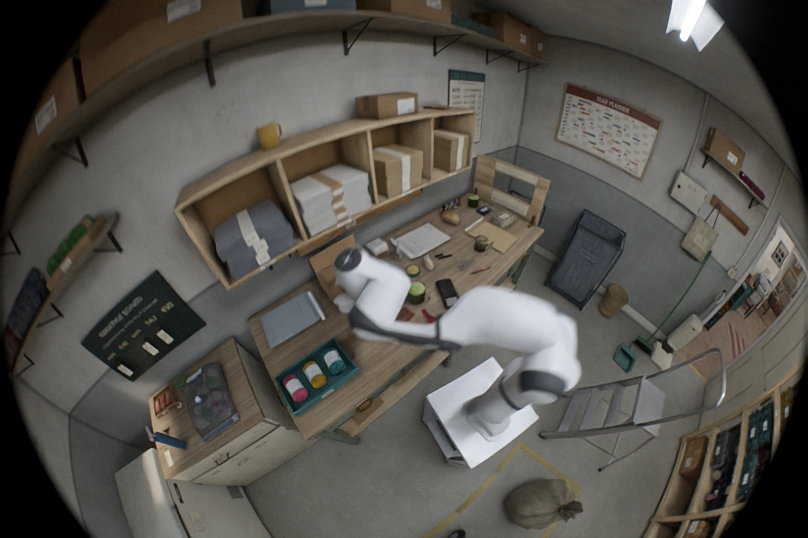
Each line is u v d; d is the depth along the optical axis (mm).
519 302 377
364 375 947
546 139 1881
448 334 408
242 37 375
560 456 1219
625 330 1863
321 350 1006
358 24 573
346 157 1011
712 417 694
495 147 1923
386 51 824
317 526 974
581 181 1835
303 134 805
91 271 382
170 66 282
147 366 728
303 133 822
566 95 1438
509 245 1461
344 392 895
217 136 615
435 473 1278
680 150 854
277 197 930
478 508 1064
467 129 1205
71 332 304
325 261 1205
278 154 626
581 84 1263
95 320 434
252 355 1313
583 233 1746
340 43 679
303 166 941
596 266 1775
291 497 1110
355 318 471
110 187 359
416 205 1658
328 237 1099
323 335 1086
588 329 1945
